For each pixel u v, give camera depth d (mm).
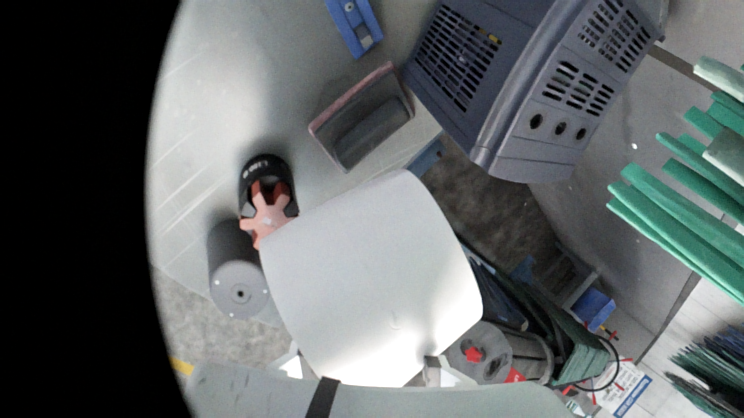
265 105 100
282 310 65
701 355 1173
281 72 104
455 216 1515
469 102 192
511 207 1947
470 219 1642
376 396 82
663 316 2208
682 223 214
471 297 175
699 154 224
